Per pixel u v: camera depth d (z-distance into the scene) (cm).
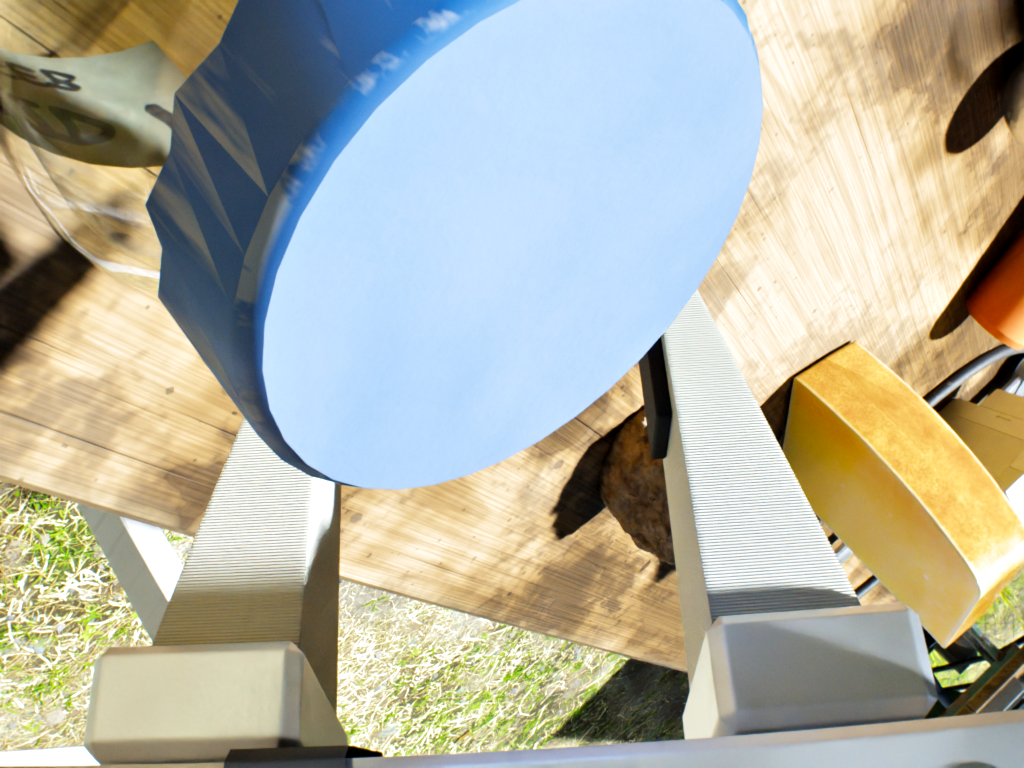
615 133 8.8
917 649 10.9
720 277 36.7
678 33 8.5
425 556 36.9
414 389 9.4
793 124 33.4
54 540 153.1
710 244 10.8
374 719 256.2
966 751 8.9
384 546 34.9
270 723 10.8
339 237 7.7
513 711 308.2
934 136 39.7
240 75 7.8
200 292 8.2
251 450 13.3
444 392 9.7
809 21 30.4
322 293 8.0
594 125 8.6
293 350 8.2
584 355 10.7
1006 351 61.1
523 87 7.9
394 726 265.7
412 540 35.7
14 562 150.9
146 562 70.4
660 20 8.3
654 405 13.9
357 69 7.2
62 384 22.8
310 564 12.5
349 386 8.9
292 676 11.2
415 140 7.6
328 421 9.0
